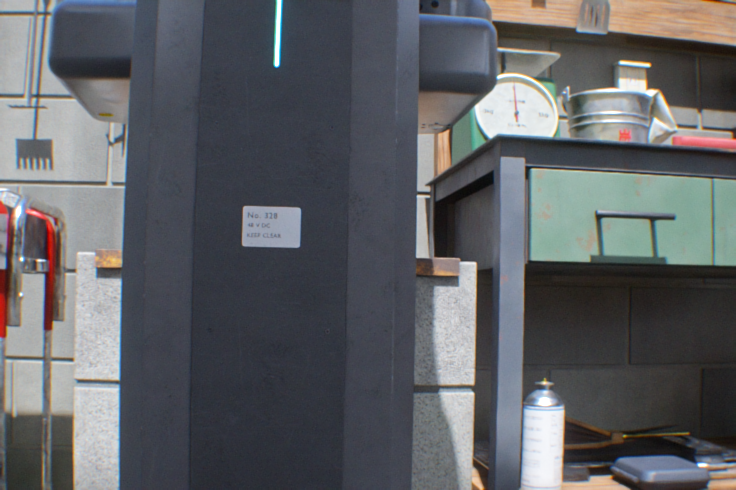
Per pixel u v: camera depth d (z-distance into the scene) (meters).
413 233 0.689
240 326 0.648
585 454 1.576
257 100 0.658
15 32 1.757
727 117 1.949
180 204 0.649
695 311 1.913
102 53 0.739
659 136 1.701
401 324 0.673
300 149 0.660
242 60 0.658
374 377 0.661
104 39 0.740
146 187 0.647
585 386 1.871
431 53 0.777
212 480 0.639
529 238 1.279
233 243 0.650
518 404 1.261
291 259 0.655
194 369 0.642
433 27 0.778
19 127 1.749
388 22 0.676
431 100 0.823
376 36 0.674
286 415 0.649
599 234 1.286
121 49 0.742
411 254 0.686
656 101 1.696
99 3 0.744
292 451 0.648
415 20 0.698
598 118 1.623
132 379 0.646
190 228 0.649
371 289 0.664
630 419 1.881
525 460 1.345
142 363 0.639
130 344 0.650
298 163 0.659
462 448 1.272
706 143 1.320
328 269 0.658
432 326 1.276
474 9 0.900
